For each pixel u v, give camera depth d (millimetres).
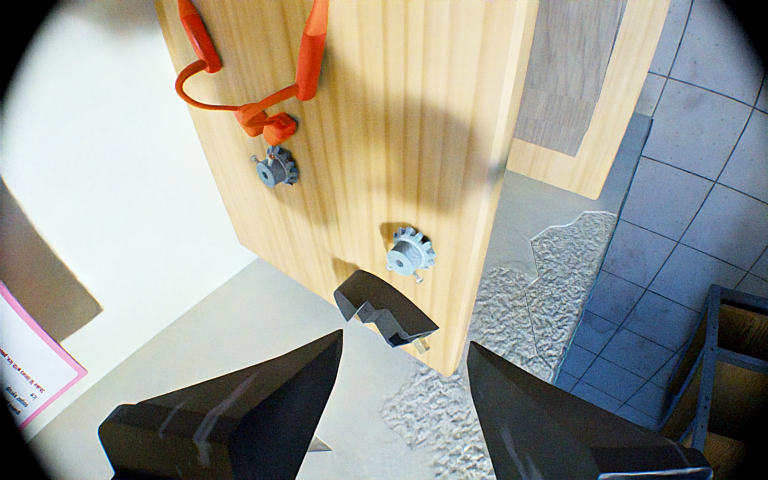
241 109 238
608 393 1413
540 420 82
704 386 703
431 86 161
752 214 759
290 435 92
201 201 375
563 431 73
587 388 1475
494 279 444
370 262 280
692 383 842
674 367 1143
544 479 78
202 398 71
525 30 129
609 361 1315
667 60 713
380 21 157
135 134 293
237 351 376
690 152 786
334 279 337
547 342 380
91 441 300
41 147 235
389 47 162
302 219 307
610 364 1321
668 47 697
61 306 291
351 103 197
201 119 316
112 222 305
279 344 382
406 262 216
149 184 321
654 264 1000
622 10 382
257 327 398
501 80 141
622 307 1150
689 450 62
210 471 63
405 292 275
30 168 233
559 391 92
